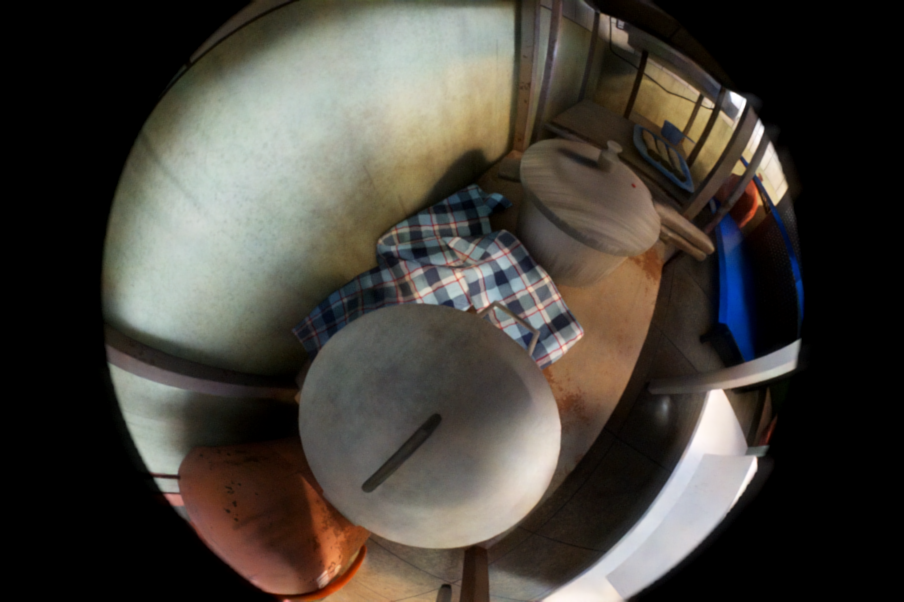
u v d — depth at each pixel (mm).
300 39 60
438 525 112
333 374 175
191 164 61
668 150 368
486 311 212
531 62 254
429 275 346
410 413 147
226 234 140
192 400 129
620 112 828
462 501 118
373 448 137
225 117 66
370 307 365
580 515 275
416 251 344
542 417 151
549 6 136
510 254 376
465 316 192
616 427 362
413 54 163
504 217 417
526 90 328
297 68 89
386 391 156
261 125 107
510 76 311
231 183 117
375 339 186
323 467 141
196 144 54
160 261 65
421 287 353
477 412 147
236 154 103
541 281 351
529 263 357
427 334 184
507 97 361
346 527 168
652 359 406
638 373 401
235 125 82
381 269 384
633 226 199
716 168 127
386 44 129
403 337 184
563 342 302
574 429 262
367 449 137
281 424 383
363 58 129
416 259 341
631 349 294
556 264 309
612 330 313
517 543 267
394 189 326
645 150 390
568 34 264
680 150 498
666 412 337
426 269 348
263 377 252
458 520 114
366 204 299
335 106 158
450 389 155
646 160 372
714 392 159
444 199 423
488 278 352
